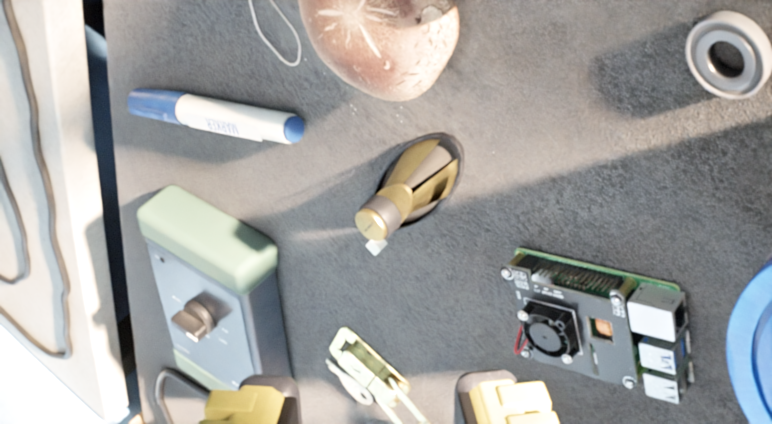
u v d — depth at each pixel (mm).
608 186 432
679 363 445
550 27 404
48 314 926
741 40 341
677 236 422
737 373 304
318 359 681
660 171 409
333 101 517
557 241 471
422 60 425
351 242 578
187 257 636
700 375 459
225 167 618
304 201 584
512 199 475
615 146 417
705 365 454
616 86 399
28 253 862
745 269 408
